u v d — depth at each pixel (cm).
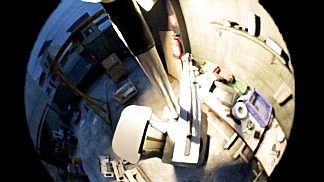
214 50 79.7
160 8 85.4
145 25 11.9
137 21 10.7
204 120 41.6
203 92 82.0
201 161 29.6
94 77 445.5
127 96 234.3
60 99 318.2
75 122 296.1
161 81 22.9
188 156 22.9
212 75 89.2
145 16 131.1
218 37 61.0
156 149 34.9
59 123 261.4
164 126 46.8
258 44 22.8
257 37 18.6
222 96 70.5
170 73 224.8
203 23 62.1
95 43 332.0
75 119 290.8
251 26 16.3
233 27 34.0
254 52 32.1
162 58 240.6
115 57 293.6
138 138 27.5
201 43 89.8
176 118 46.6
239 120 47.9
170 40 135.4
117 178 85.4
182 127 30.0
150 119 30.9
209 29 62.6
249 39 29.3
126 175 88.5
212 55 88.3
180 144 26.5
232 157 70.7
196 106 32.6
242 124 47.1
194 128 28.1
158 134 37.9
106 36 347.2
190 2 47.2
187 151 23.9
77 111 329.7
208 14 46.9
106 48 395.9
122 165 120.1
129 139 28.3
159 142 39.0
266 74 28.1
